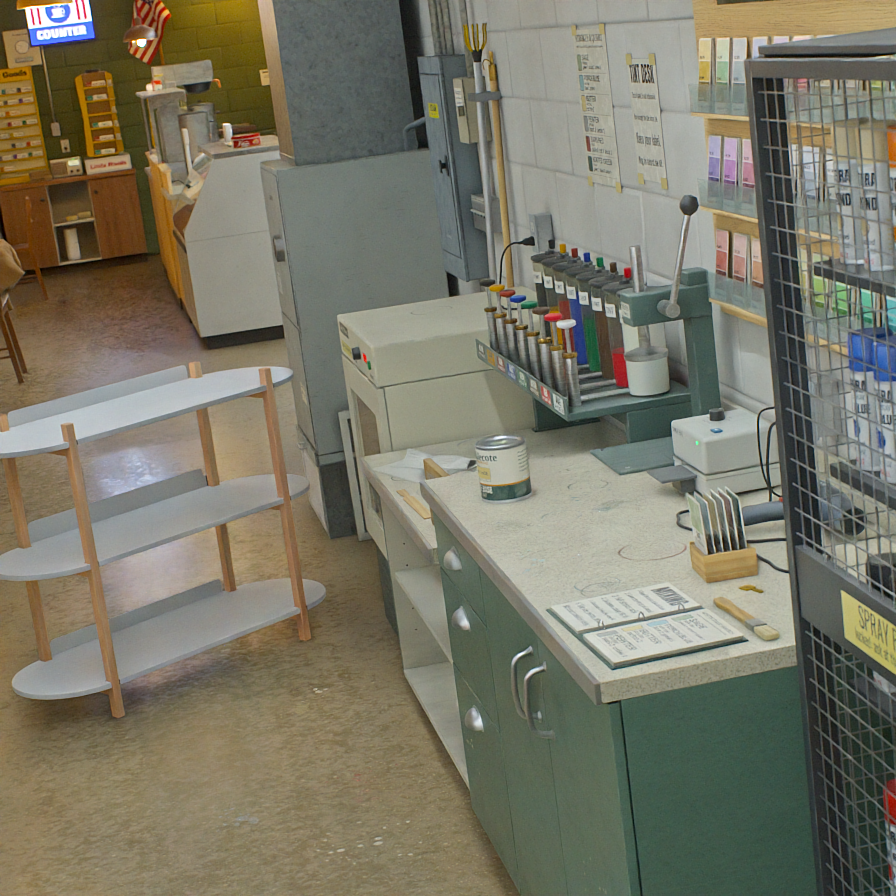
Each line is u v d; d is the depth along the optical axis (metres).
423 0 6.749
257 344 11.740
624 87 4.524
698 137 4.053
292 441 8.858
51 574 5.332
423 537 4.274
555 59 5.105
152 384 5.950
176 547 7.259
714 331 4.166
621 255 4.792
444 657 5.287
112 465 8.839
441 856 4.321
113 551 5.476
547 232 5.447
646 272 4.614
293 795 4.772
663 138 4.293
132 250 16.912
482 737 4.007
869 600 2.482
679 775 2.860
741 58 3.636
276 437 5.806
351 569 6.671
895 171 2.390
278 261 6.964
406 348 5.124
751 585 3.146
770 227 2.622
